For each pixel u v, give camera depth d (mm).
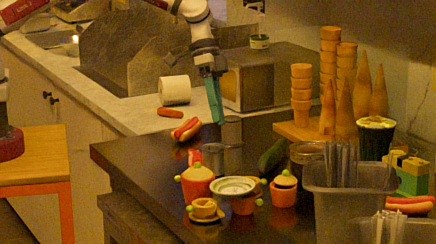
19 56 3701
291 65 2449
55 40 3455
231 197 1970
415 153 2304
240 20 3237
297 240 1869
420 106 2389
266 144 2423
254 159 2322
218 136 2502
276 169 2249
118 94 2924
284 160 2305
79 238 3311
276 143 2323
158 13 3356
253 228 1935
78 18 3980
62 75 3187
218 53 2085
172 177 2233
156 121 2652
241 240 1883
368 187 1837
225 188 2026
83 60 3299
